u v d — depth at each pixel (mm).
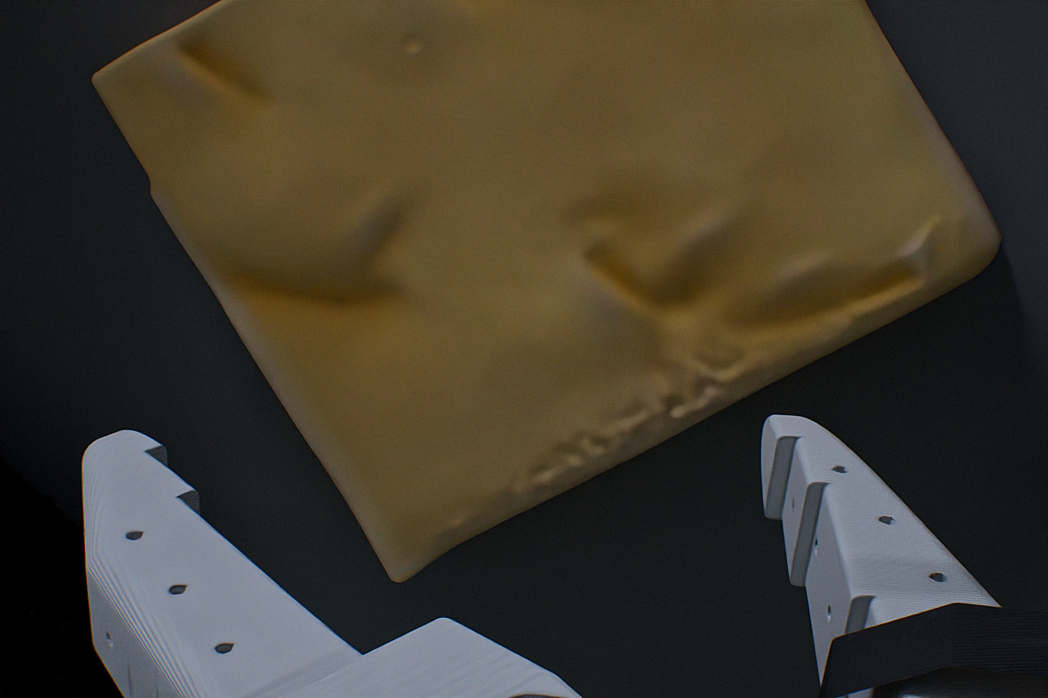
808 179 236
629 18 234
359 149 243
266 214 247
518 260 244
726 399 247
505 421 250
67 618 264
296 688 133
